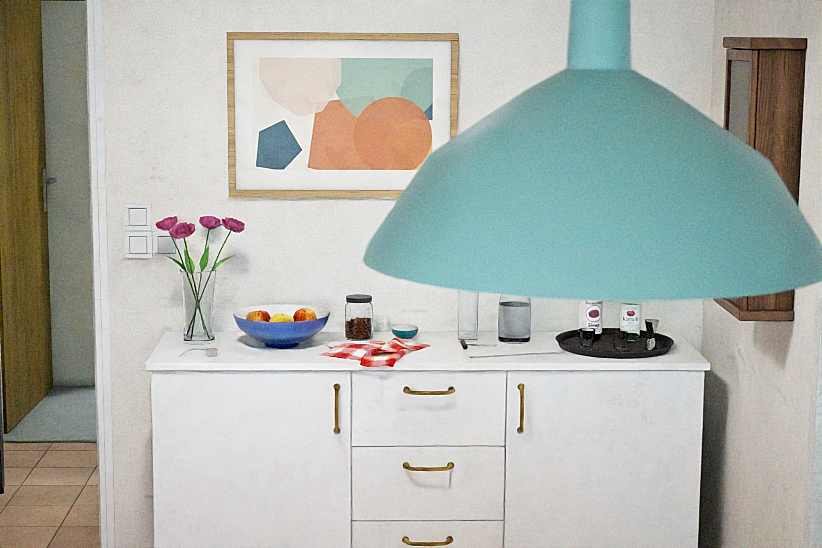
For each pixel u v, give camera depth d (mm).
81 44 7379
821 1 3561
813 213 3622
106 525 4844
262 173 4673
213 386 4320
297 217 4710
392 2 4613
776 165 3724
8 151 6699
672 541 4433
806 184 3679
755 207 1133
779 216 1149
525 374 4341
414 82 4642
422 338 4655
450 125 4657
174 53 4619
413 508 4394
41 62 7277
